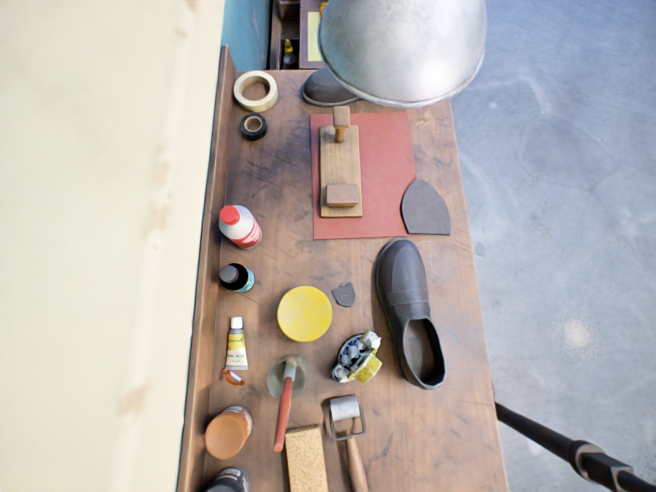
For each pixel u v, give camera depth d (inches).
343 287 24.35
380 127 28.36
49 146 2.57
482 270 49.59
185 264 2.81
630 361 46.00
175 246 2.62
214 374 22.75
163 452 2.38
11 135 2.60
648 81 59.66
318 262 25.08
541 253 50.39
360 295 24.38
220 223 21.81
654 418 44.02
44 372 2.10
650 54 61.38
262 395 22.38
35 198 2.44
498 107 58.07
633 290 48.84
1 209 2.42
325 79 27.23
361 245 25.48
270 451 21.41
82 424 2.01
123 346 2.14
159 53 2.84
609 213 52.34
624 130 56.76
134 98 2.71
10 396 2.06
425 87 12.48
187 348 2.82
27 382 2.08
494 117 57.46
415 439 21.65
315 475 20.07
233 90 29.21
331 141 27.31
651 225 51.79
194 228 3.02
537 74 60.17
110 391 2.07
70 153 2.55
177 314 2.64
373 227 25.74
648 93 58.92
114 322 2.19
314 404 22.24
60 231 2.37
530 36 62.72
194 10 3.09
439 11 10.98
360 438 21.66
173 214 2.59
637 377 45.42
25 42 2.86
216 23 3.69
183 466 18.63
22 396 2.06
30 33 2.89
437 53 11.65
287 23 51.26
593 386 45.03
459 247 25.47
